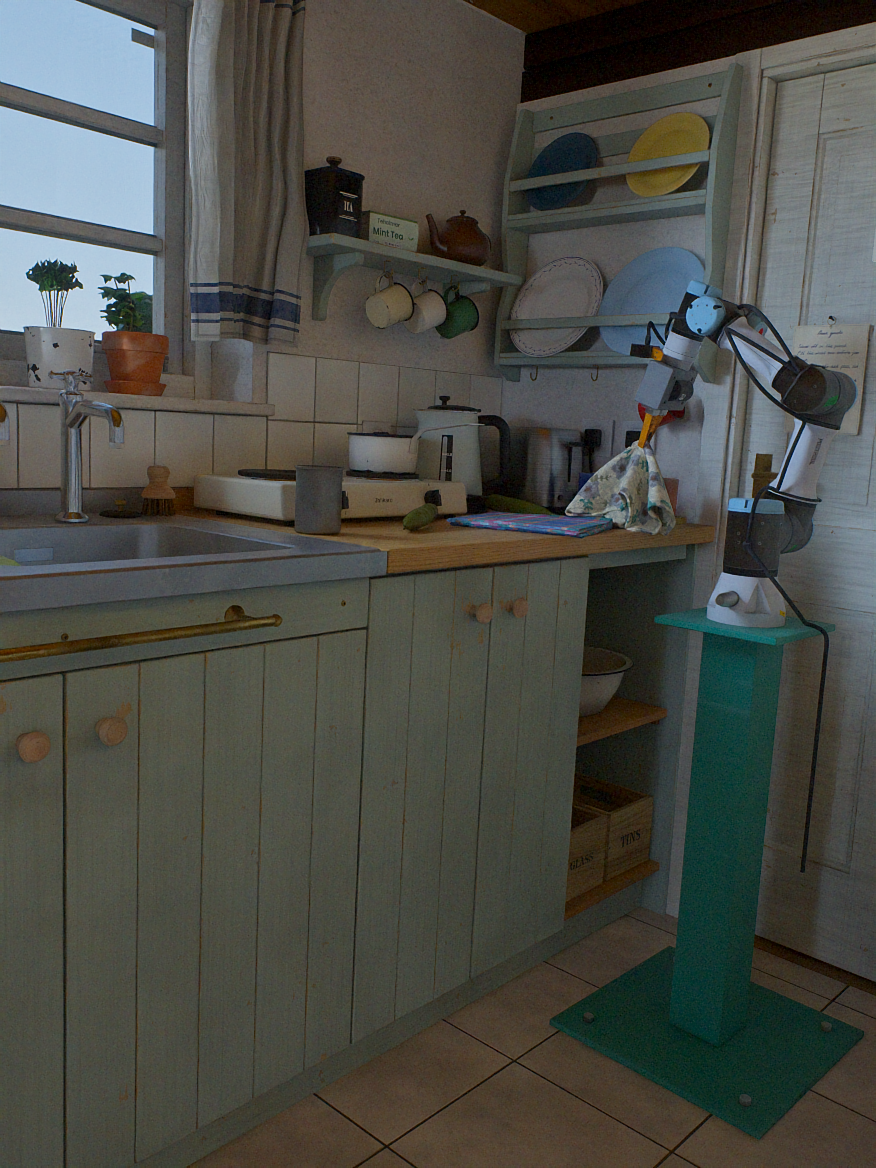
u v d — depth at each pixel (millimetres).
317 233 1937
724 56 2082
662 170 2135
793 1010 1914
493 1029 1824
